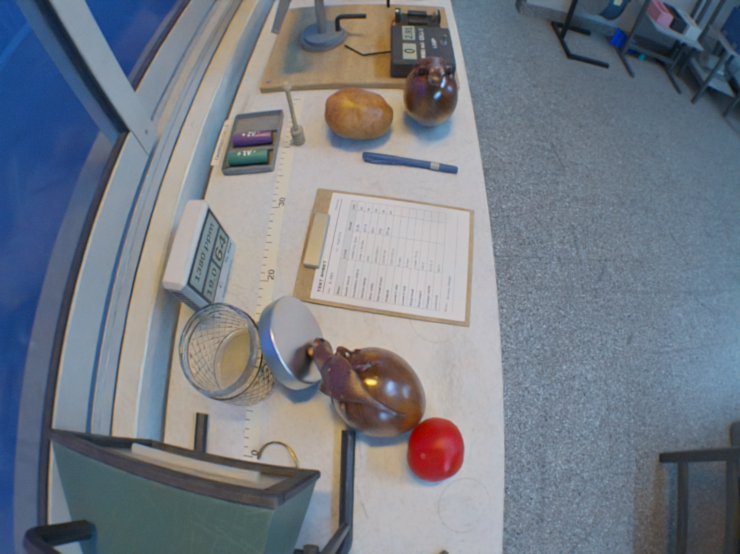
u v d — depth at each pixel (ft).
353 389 1.033
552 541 3.252
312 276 1.464
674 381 3.862
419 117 1.609
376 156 1.656
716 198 5.051
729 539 1.921
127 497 0.451
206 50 1.726
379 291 1.437
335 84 1.847
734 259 4.551
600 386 3.926
